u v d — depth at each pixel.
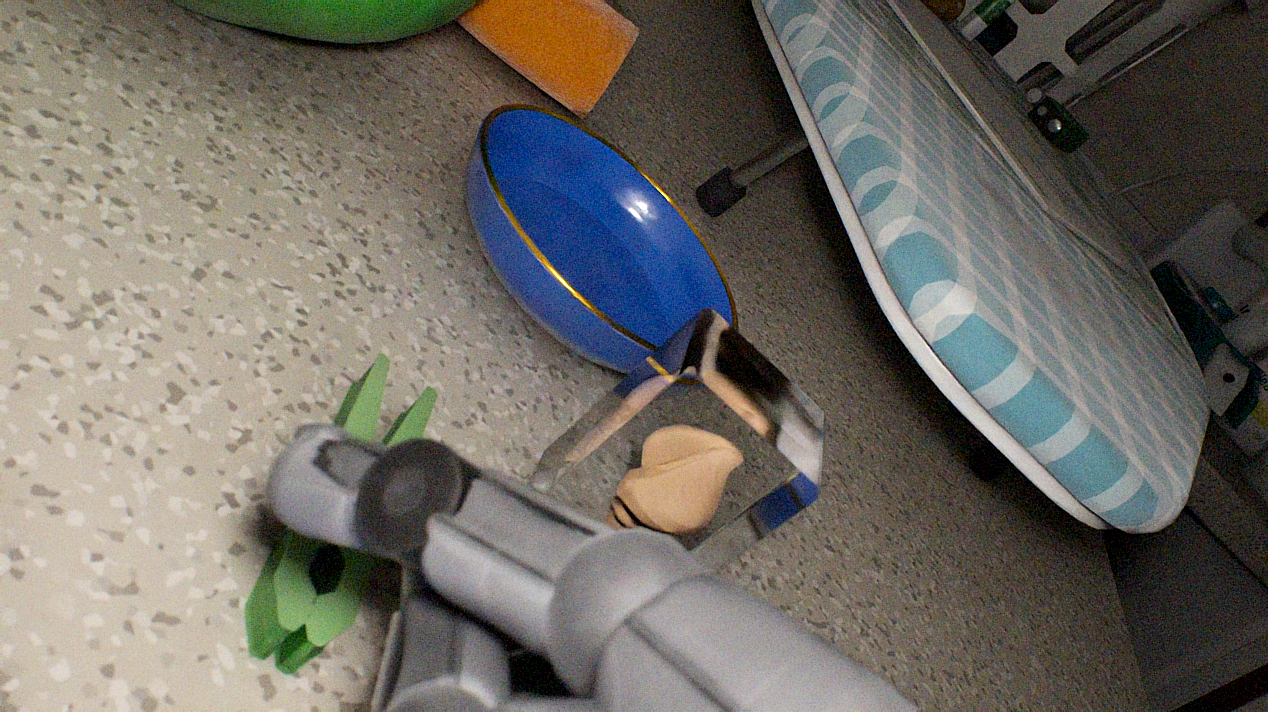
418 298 0.268
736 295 0.411
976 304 0.278
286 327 0.228
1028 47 0.838
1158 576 1.072
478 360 0.269
